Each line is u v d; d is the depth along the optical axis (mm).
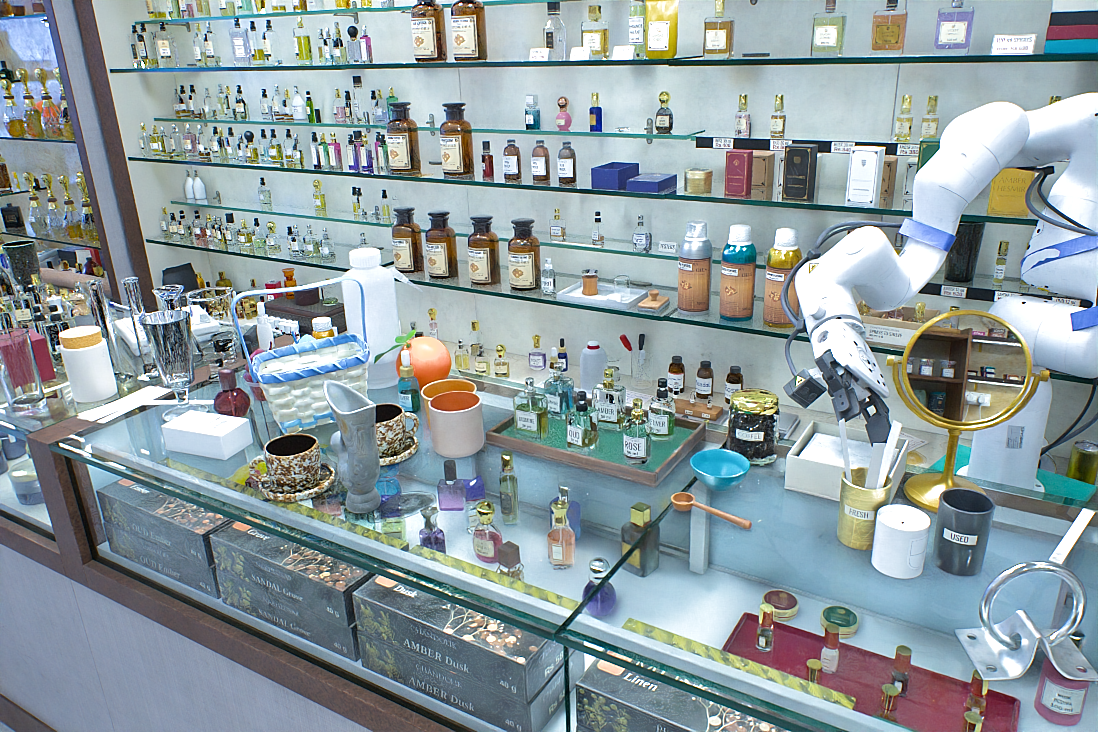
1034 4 1701
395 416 1320
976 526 938
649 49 1936
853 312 1185
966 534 943
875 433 1116
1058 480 1361
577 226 2432
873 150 1739
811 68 1961
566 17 2235
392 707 1125
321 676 1185
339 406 1122
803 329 1229
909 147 1793
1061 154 1227
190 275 3231
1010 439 1268
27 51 3532
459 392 1315
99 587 1454
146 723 1557
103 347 1523
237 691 1328
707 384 2312
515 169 2228
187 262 3290
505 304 2665
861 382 1124
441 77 2505
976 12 1757
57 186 3753
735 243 1973
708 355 2350
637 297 2195
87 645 1579
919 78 1852
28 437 1403
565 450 1243
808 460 1130
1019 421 1254
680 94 2144
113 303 2093
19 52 3564
